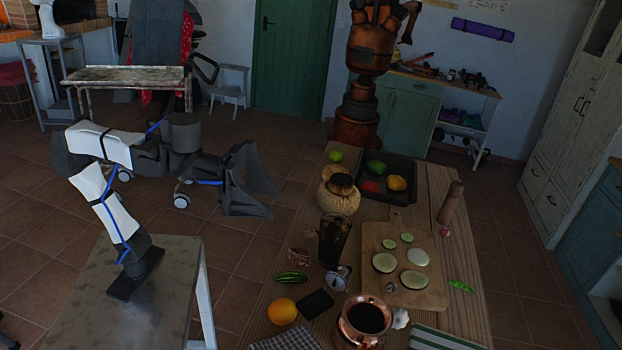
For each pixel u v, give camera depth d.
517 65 3.036
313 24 3.363
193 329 1.546
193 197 2.440
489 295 1.930
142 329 0.703
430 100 3.029
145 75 1.980
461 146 3.591
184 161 0.582
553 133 2.601
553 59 2.909
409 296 0.843
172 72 2.071
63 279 1.636
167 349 0.674
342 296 0.846
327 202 1.068
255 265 1.973
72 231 1.947
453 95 3.354
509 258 2.236
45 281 1.602
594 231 1.919
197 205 2.369
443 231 1.074
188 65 2.017
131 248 0.736
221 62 3.804
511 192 3.033
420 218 1.165
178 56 2.787
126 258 0.750
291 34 3.467
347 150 1.534
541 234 2.459
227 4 3.456
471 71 3.191
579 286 1.926
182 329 0.724
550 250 2.344
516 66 3.043
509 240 2.411
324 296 0.813
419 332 0.752
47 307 1.479
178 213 2.267
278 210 2.442
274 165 2.955
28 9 2.811
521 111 3.235
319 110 3.792
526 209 2.807
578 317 1.808
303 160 3.086
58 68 3.435
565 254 2.158
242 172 2.803
